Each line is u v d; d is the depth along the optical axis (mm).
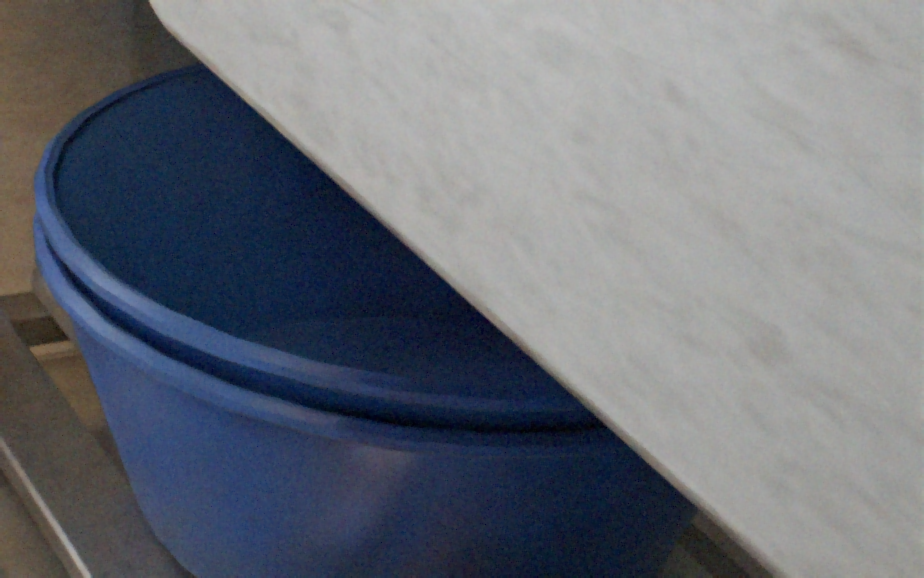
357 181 405
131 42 1335
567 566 839
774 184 290
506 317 362
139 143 977
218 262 1025
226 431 790
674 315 316
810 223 284
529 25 340
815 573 295
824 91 277
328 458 778
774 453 299
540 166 344
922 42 259
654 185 316
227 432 791
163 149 992
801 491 295
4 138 1320
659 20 308
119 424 863
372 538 807
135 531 922
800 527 297
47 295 1122
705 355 311
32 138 1330
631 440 334
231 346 760
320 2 407
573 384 346
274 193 1043
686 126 306
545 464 779
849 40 271
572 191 337
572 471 787
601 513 818
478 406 751
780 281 292
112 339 798
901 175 266
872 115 269
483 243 365
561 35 332
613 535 838
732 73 294
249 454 793
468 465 773
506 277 360
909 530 276
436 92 372
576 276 340
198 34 465
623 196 324
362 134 400
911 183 265
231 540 843
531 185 348
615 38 319
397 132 387
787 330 292
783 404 296
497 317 366
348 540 811
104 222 945
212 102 1014
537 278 351
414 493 785
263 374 767
